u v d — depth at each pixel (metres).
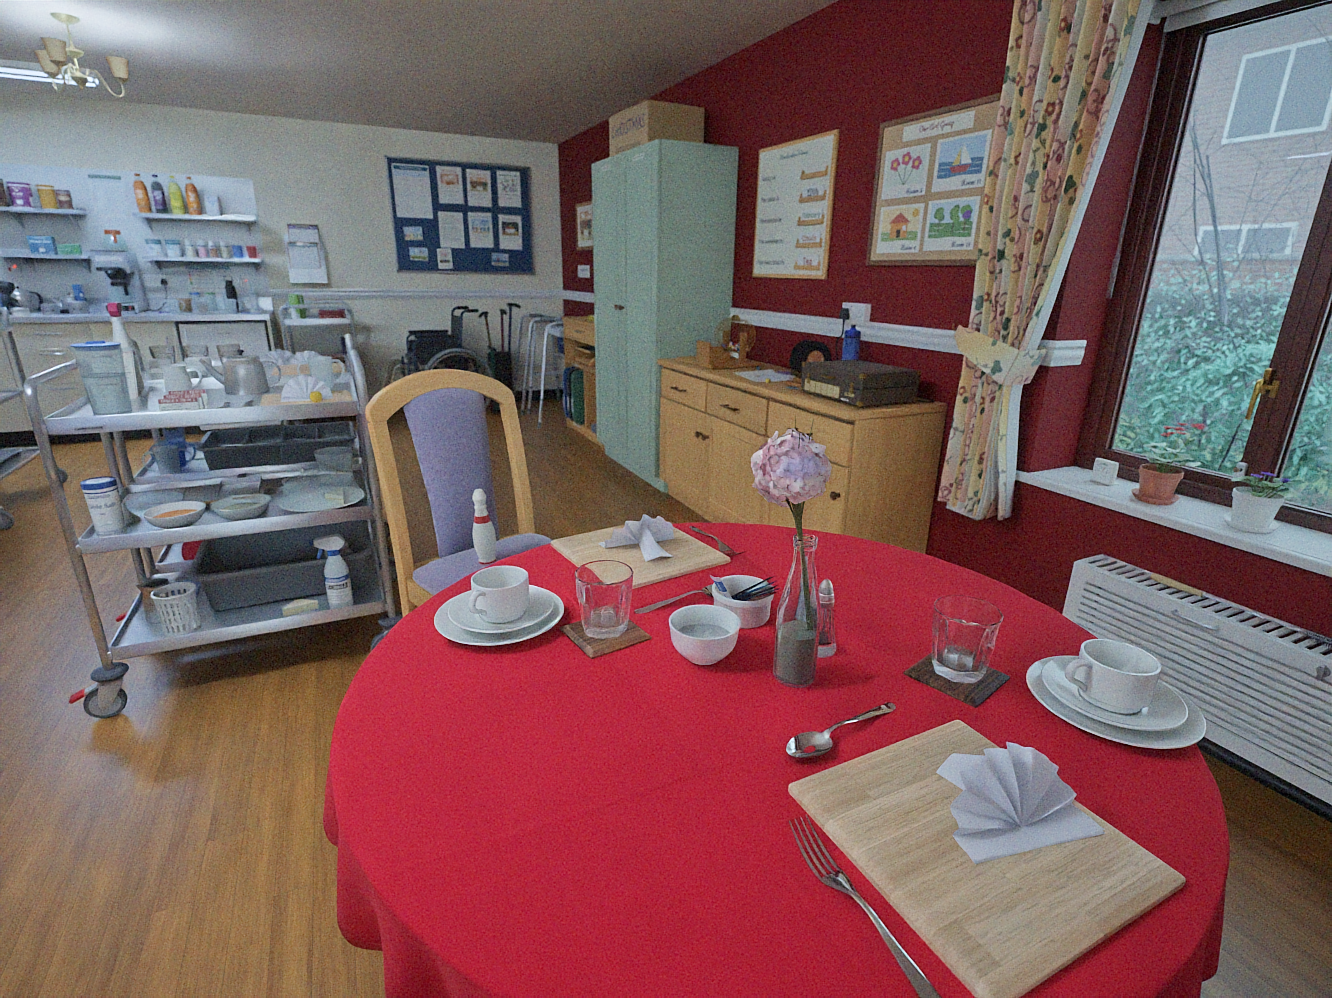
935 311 2.607
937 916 0.550
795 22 3.118
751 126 3.527
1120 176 2.099
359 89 4.449
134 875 1.469
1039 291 2.085
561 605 1.040
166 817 1.624
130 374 2.061
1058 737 0.787
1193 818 0.671
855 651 0.958
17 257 4.904
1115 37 1.801
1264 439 1.920
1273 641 1.644
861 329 2.958
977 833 0.630
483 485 2.031
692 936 0.543
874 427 2.467
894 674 0.905
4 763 1.789
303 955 1.306
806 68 3.091
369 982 1.258
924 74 2.514
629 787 0.699
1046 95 1.963
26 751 1.834
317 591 2.284
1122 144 2.061
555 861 0.610
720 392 3.226
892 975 0.516
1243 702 1.727
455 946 0.532
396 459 4.673
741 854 0.621
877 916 0.551
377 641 2.254
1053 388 2.258
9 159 4.742
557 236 6.516
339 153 5.565
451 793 0.686
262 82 4.320
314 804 1.671
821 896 0.580
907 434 2.550
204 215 5.293
